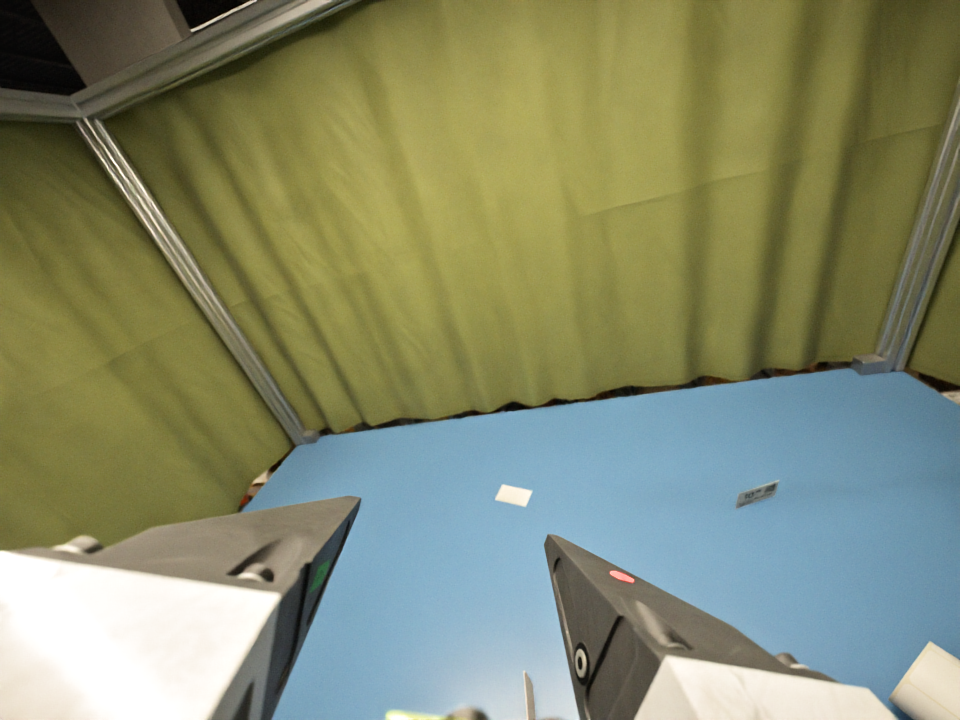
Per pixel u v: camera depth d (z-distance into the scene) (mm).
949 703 269
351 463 803
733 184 556
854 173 532
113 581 52
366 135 589
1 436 485
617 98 519
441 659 427
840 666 338
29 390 515
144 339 667
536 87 513
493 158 576
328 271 730
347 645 470
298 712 420
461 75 523
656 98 508
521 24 482
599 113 532
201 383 748
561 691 374
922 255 526
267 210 667
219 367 780
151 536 67
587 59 501
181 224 704
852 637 352
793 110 496
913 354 607
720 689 60
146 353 665
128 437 603
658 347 707
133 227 665
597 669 83
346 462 811
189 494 678
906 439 511
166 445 653
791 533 445
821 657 346
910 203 530
